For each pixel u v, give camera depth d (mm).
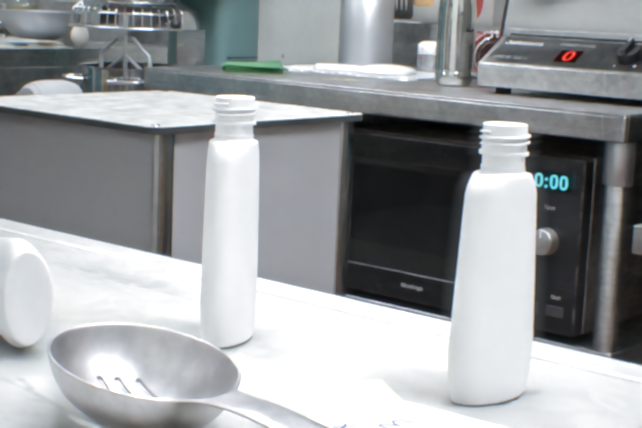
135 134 1718
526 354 648
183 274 896
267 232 1877
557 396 654
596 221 2018
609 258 1962
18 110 1845
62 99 2015
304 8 3167
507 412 625
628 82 2030
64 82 2141
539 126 1980
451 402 637
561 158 1995
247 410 517
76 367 600
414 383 666
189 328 755
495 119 2029
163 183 1702
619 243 1958
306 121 1884
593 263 2030
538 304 2044
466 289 621
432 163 2149
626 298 2135
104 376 607
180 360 612
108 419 548
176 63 3051
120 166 1744
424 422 602
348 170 1988
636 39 2174
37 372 657
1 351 692
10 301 672
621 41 2123
